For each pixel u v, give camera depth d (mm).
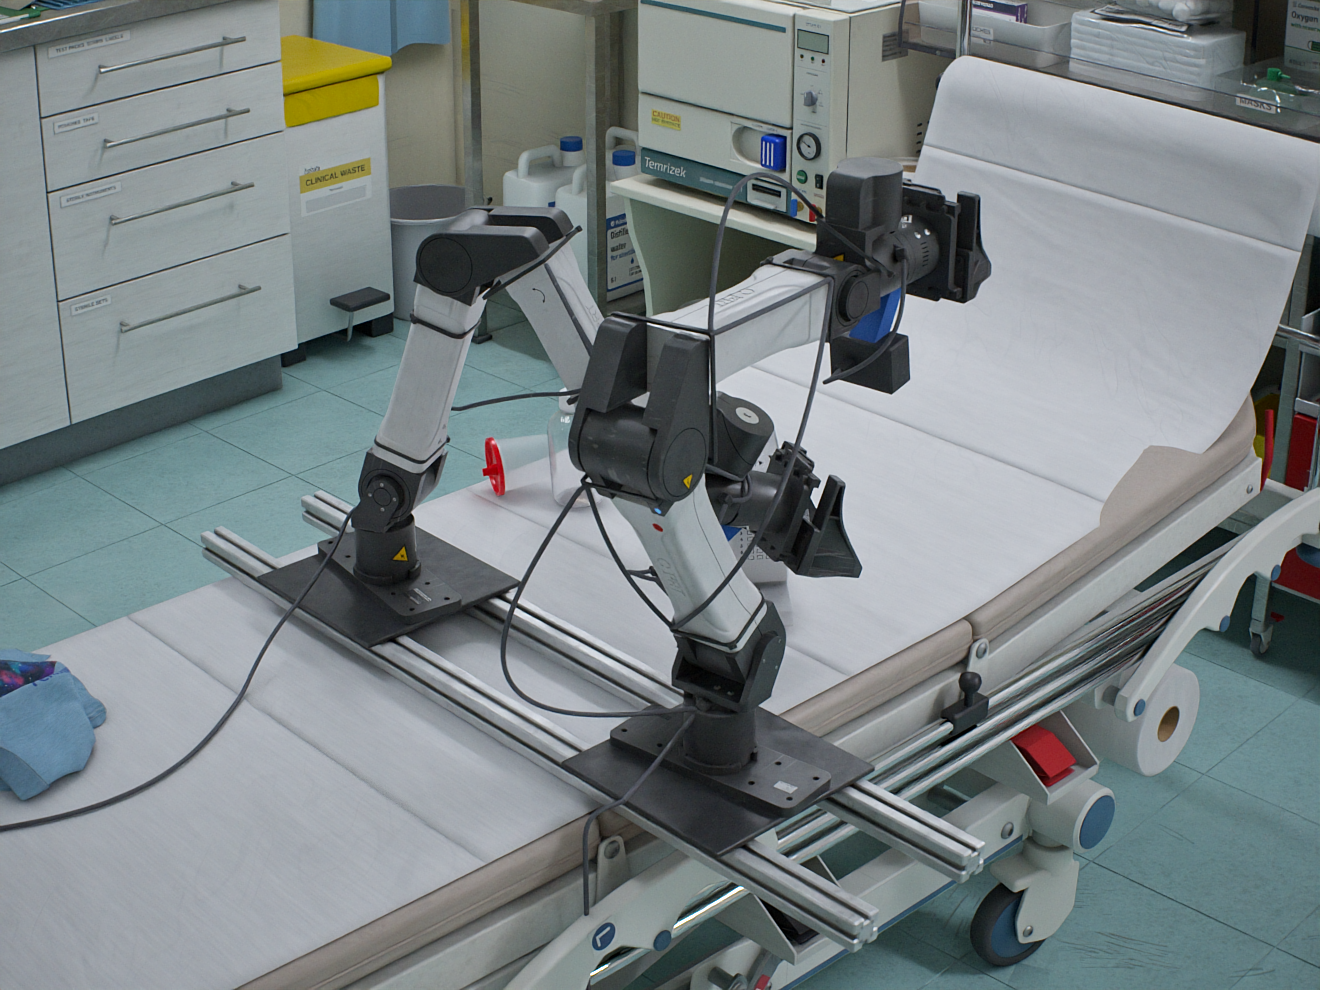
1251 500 2741
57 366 3797
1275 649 3297
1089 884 2730
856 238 1770
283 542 3649
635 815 1823
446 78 4986
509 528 2358
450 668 2015
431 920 1730
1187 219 2565
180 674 2060
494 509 2402
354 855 1783
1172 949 2595
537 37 4747
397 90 4888
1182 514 2415
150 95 3762
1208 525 2463
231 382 4190
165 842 1794
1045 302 2681
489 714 1948
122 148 3755
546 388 4283
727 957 2140
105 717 1978
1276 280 2475
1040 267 2701
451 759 1924
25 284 3692
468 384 4304
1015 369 2640
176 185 3869
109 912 1699
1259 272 2492
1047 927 2555
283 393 4264
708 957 2211
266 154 3999
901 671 2098
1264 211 2490
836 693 2040
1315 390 3051
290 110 4169
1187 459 2417
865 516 2365
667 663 2084
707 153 3778
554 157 4368
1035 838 2520
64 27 3559
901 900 2352
